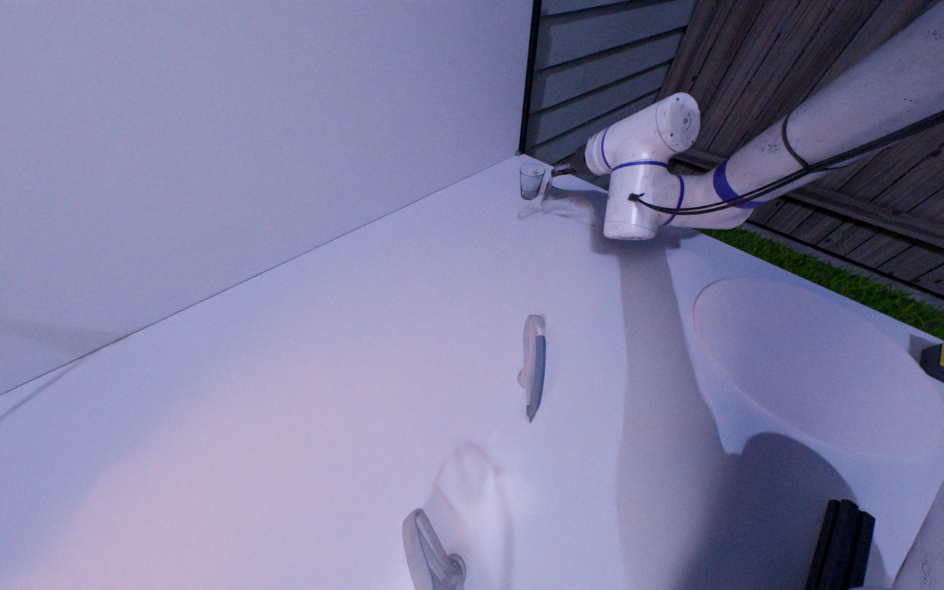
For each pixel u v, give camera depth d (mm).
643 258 752
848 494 421
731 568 374
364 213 852
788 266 1745
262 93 550
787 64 1512
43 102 404
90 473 462
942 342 575
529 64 926
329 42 572
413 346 599
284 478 451
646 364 560
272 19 503
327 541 401
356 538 402
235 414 517
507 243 804
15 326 512
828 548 375
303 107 605
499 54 842
